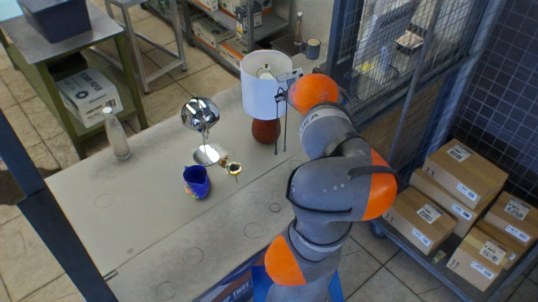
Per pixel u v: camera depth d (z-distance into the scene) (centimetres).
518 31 197.4
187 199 167.2
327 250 102.3
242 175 176.1
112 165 179.6
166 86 372.7
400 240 241.6
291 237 108.6
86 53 365.6
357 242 263.1
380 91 199.0
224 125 197.5
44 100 320.7
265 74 166.0
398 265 252.1
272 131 180.9
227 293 211.2
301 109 115.1
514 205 227.3
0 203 283.1
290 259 110.2
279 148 187.2
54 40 252.9
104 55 381.6
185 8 388.6
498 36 224.6
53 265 251.0
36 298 236.7
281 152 185.5
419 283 244.1
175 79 379.9
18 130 332.3
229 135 192.8
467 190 224.7
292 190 85.9
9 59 400.6
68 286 241.8
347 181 81.9
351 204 82.2
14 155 91.1
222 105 207.7
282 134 193.5
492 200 238.6
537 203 253.7
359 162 85.3
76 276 125.9
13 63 383.2
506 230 223.0
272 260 115.6
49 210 105.1
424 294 239.5
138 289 140.9
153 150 185.9
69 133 286.4
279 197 168.1
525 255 235.3
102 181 173.4
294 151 186.0
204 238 154.8
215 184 172.6
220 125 197.5
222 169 178.4
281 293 134.3
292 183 86.3
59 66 351.2
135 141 189.8
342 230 97.8
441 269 229.1
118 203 165.7
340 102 117.3
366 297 238.1
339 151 93.9
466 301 220.0
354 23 144.2
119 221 159.8
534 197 253.4
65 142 323.2
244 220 160.4
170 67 371.1
